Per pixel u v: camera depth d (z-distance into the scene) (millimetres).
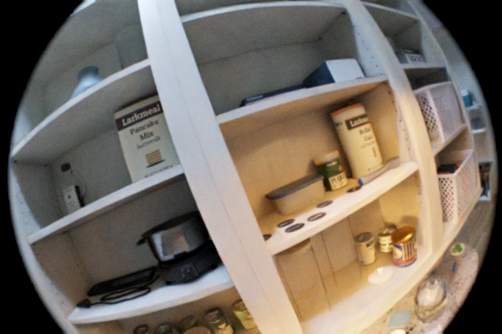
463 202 593
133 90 485
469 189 609
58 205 573
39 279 307
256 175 736
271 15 519
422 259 562
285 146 757
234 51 690
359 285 637
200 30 490
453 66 2095
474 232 1741
